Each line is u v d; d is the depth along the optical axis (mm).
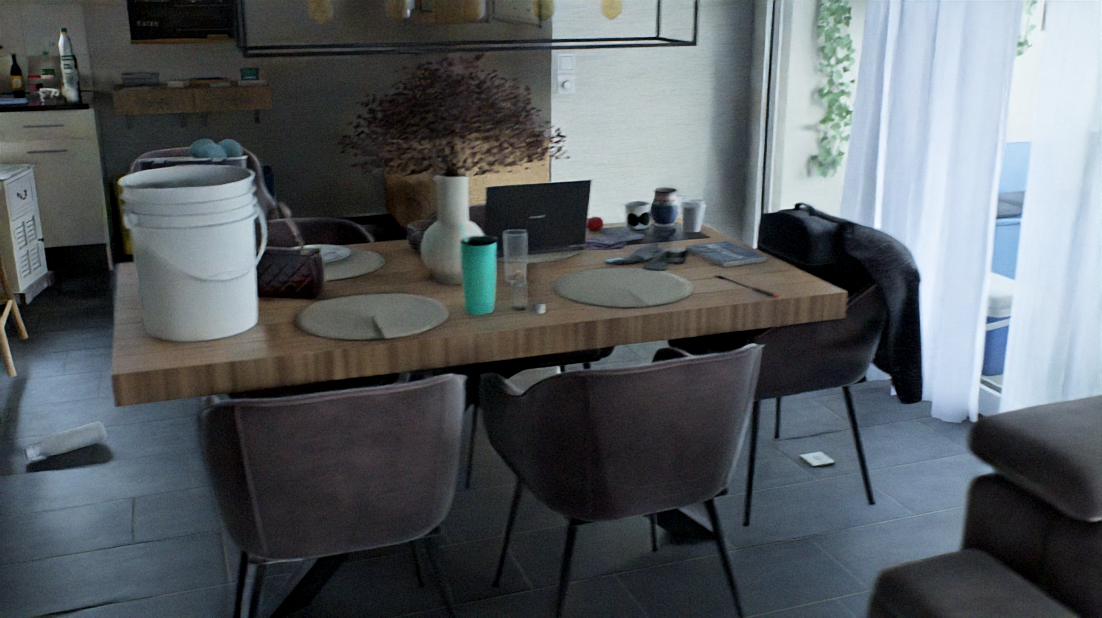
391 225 6977
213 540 3193
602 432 2352
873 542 3188
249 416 2138
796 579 2997
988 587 1845
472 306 2754
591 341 2735
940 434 3915
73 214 5825
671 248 3399
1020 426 1955
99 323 5093
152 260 2511
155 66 6311
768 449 3793
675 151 5468
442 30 6811
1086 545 1806
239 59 6455
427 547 2498
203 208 2476
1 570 3034
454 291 2955
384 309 2789
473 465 3669
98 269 5978
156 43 6200
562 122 5222
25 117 5617
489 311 2768
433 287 2991
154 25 6235
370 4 6620
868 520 3313
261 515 2250
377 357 2554
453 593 2928
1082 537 1813
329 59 6630
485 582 2980
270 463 2182
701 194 5586
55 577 3001
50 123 5664
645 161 5427
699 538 3209
